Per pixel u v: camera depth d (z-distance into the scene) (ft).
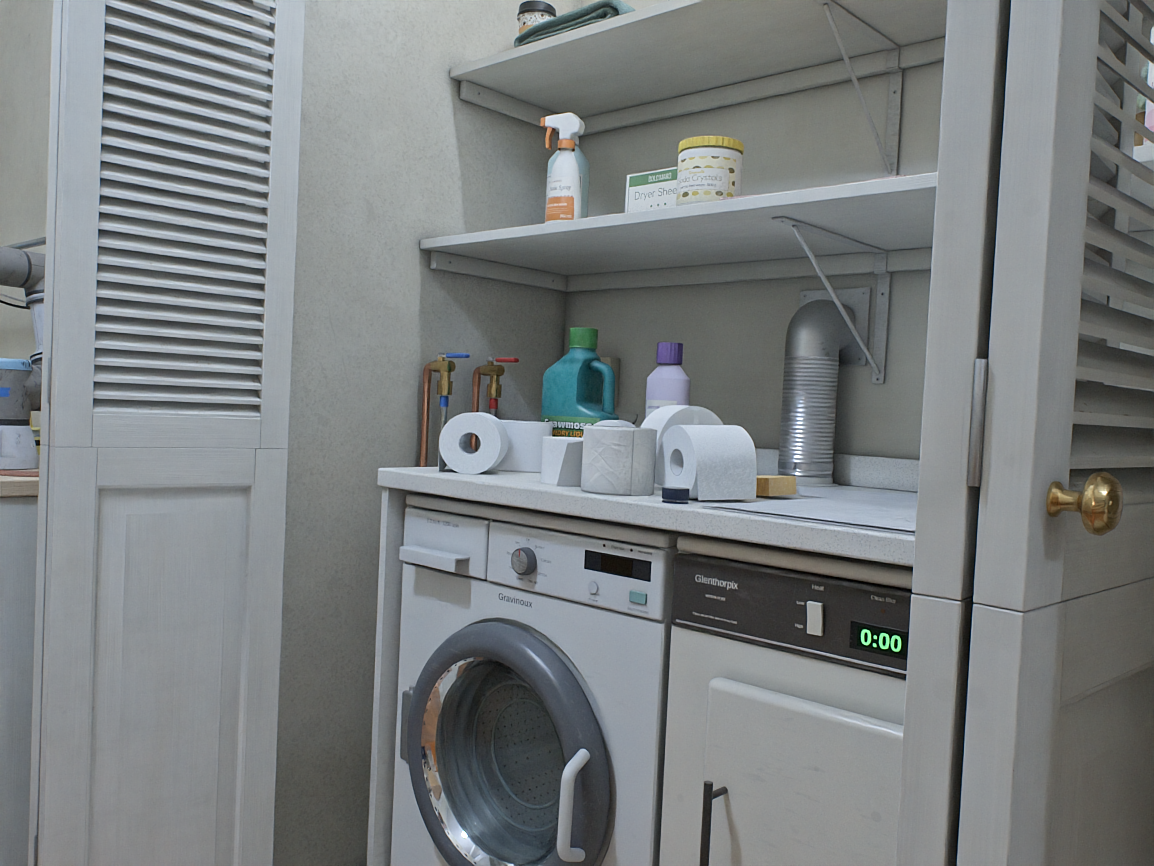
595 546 4.788
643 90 7.015
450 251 6.875
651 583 4.550
